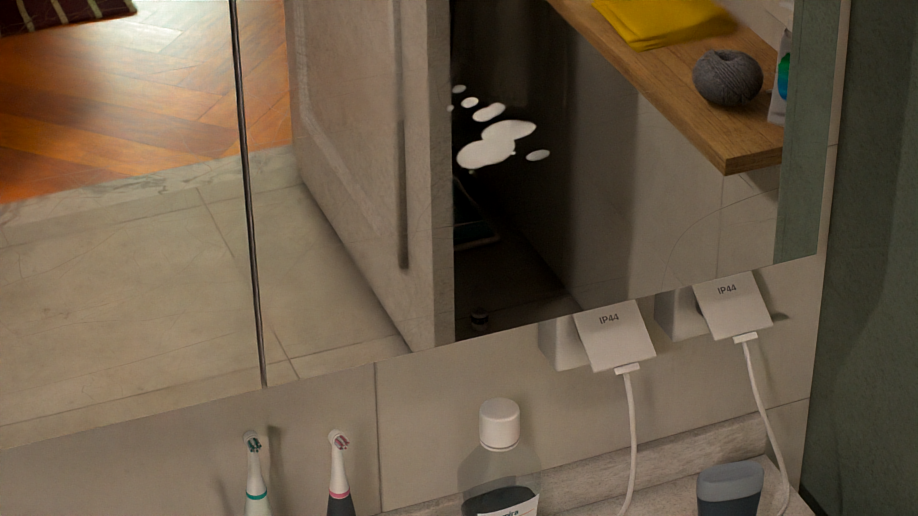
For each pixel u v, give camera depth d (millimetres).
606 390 1821
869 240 1751
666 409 1864
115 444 1638
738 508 1653
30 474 1621
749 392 1897
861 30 1684
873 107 1693
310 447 1721
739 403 1899
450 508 1804
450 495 1812
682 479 1901
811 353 1902
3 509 1629
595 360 1665
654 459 1873
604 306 1690
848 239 1789
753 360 1876
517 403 1786
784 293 1845
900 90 1643
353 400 1712
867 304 1779
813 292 1859
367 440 1742
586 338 1673
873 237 1743
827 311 1859
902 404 1753
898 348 1740
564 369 1726
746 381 1887
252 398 1668
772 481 1895
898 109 1653
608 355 1669
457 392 1752
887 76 1659
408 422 1748
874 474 1832
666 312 1760
